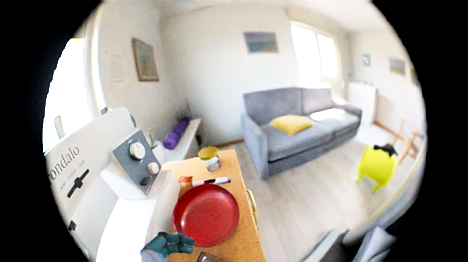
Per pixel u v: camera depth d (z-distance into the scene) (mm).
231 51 1287
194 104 1556
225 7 902
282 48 1326
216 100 1587
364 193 515
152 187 201
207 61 1306
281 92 1361
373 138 1020
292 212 730
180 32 1008
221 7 895
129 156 156
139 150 178
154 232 125
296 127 992
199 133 1523
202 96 1525
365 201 447
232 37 1184
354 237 165
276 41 1254
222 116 1714
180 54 1179
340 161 1003
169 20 849
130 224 113
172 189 253
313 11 839
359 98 1432
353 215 431
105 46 201
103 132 105
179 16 855
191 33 1055
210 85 1473
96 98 287
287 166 1046
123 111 164
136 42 510
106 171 123
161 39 985
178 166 423
